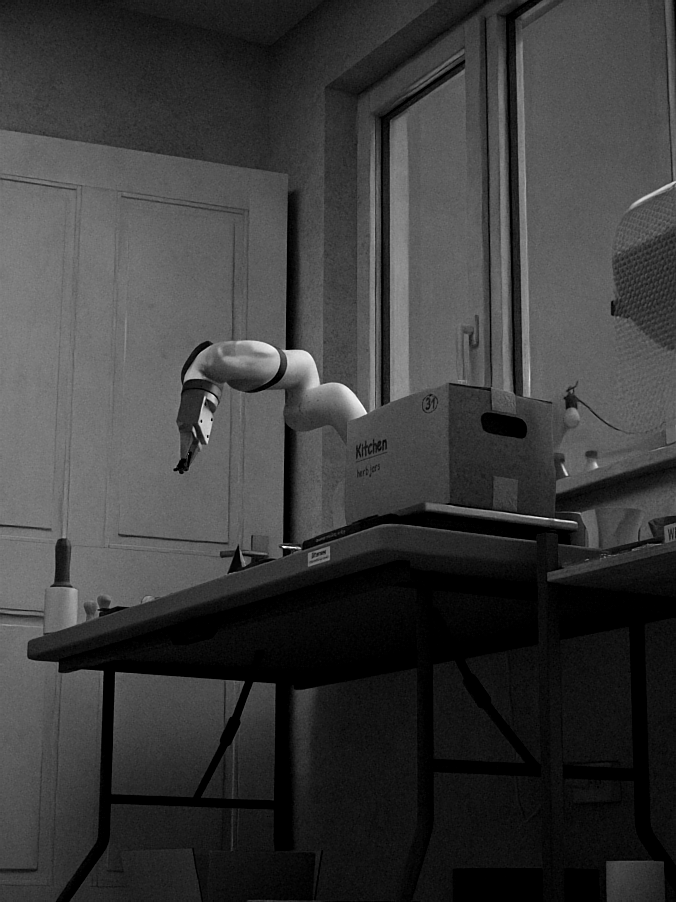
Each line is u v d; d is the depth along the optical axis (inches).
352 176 182.14
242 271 179.44
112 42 185.69
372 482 116.15
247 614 123.33
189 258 177.49
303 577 113.11
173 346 174.86
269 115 193.41
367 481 116.69
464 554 106.35
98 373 171.36
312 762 168.06
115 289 173.89
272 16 188.77
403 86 174.35
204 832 165.59
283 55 192.18
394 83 175.99
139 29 187.61
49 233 172.70
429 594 110.12
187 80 189.25
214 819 166.20
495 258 158.00
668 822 123.46
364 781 159.45
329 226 179.52
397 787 154.54
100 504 168.64
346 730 163.29
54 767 161.82
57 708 163.08
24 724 161.71
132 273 174.94
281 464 176.19
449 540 106.01
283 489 175.71
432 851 148.59
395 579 106.89
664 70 140.05
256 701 170.03
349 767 162.02
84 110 182.48
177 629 133.07
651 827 124.95
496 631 135.37
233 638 140.28
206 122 189.37
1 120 177.66
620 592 109.01
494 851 140.94
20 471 166.62
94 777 162.89
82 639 143.18
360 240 178.19
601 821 129.83
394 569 107.08
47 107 180.47
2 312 169.29
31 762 161.21
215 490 173.23
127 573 168.14
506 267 157.44
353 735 162.09
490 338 157.16
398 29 170.66
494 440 111.50
